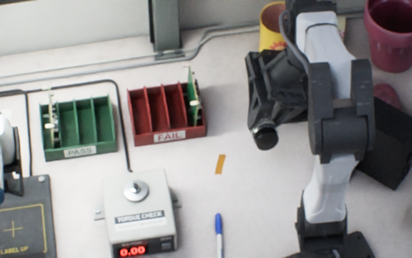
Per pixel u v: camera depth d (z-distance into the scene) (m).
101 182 1.890
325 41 1.584
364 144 1.518
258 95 1.824
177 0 2.071
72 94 2.094
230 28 2.202
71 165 1.983
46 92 2.098
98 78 2.120
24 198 1.920
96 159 1.992
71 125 2.039
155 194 1.871
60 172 1.973
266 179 1.961
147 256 1.856
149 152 2.002
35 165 1.983
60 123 2.040
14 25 2.118
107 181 1.889
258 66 1.847
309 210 1.708
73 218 1.907
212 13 2.194
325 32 1.612
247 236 1.882
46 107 2.041
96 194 1.941
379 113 1.892
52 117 1.974
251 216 1.909
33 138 2.024
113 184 1.885
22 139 2.023
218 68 2.135
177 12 2.094
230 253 1.860
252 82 1.859
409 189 1.944
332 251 1.777
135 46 2.175
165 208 1.852
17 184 1.940
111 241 1.810
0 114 1.793
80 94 2.094
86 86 2.107
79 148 1.975
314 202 1.682
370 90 1.506
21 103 2.080
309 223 1.720
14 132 1.761
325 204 1.668
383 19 2.145
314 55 1.588
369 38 2.098
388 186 1.946
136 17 2.164
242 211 1.916
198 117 1.999
